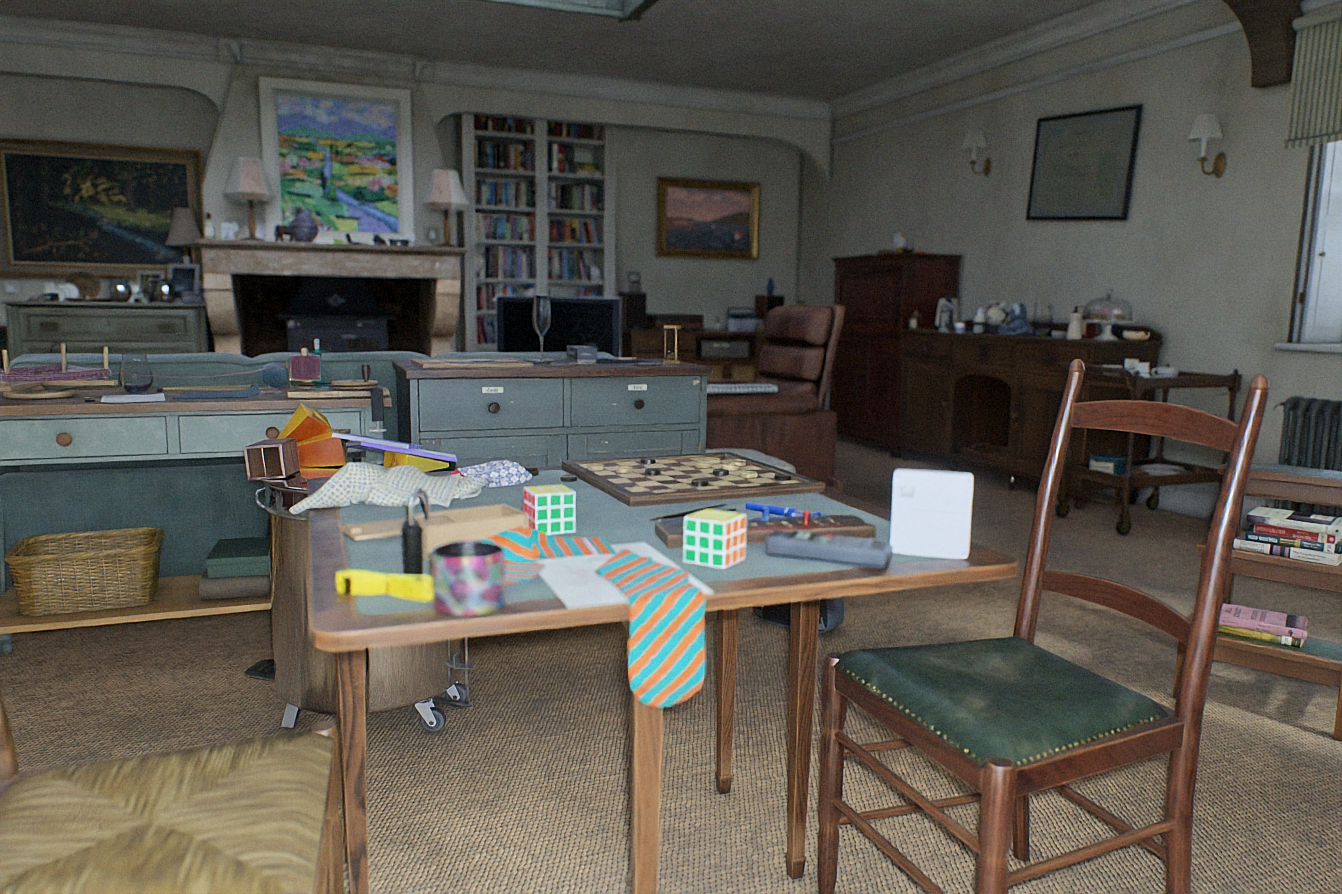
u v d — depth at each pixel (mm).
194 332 6478
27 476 2863
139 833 1065
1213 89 4715
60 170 6566
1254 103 4517
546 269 7554
